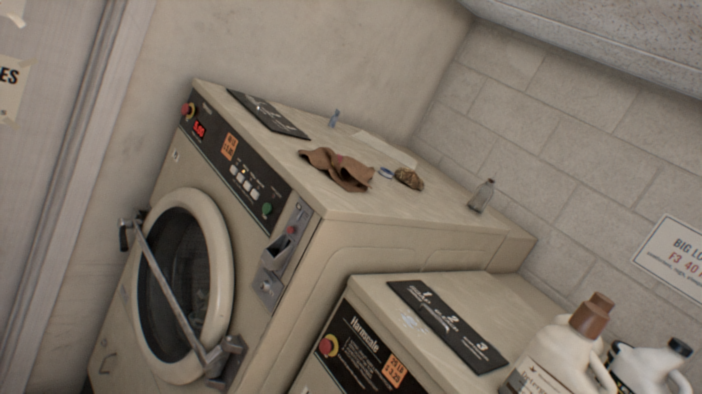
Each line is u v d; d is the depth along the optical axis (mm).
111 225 1638
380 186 1377
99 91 1376
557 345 916
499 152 2067
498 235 1642
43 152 1458
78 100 1425
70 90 1415
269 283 1121
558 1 1324
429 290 1282
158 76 1473
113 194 1584
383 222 1167
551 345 922
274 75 1729
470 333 1165
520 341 1279
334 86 1928
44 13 1280
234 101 1468
